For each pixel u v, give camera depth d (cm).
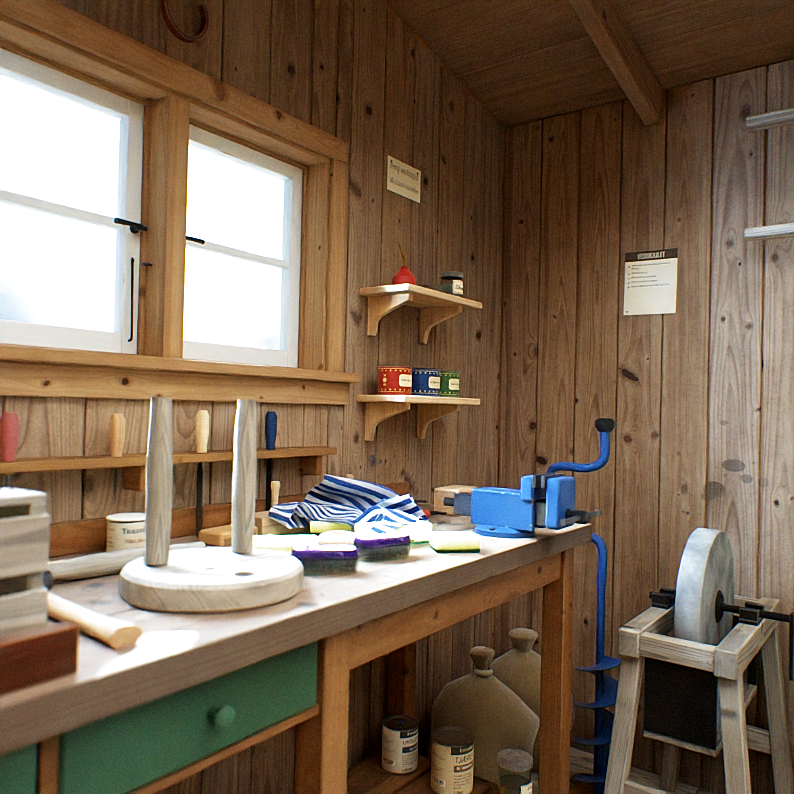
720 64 219.3
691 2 195.6
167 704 84.3
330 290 188.5
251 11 167.4
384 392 196.2
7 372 122.4
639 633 172.1
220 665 86.2
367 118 202.5
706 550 180.1
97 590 107.0
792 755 207.5
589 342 247.1
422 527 150.6
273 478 175.0
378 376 199.1
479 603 144.6
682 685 169.5
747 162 218.6
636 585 235.3
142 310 152.6
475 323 252.3
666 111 234.1
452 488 191.5
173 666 80.8
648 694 174.2
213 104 157.0
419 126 223.5
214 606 96.1
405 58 216.8
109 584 110.6
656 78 229.9
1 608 75.3
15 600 76.5
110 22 138.6
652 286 234.6
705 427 223.8
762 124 208.0
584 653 245.3
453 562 132.6
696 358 225.9
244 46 165.8
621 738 174.8
